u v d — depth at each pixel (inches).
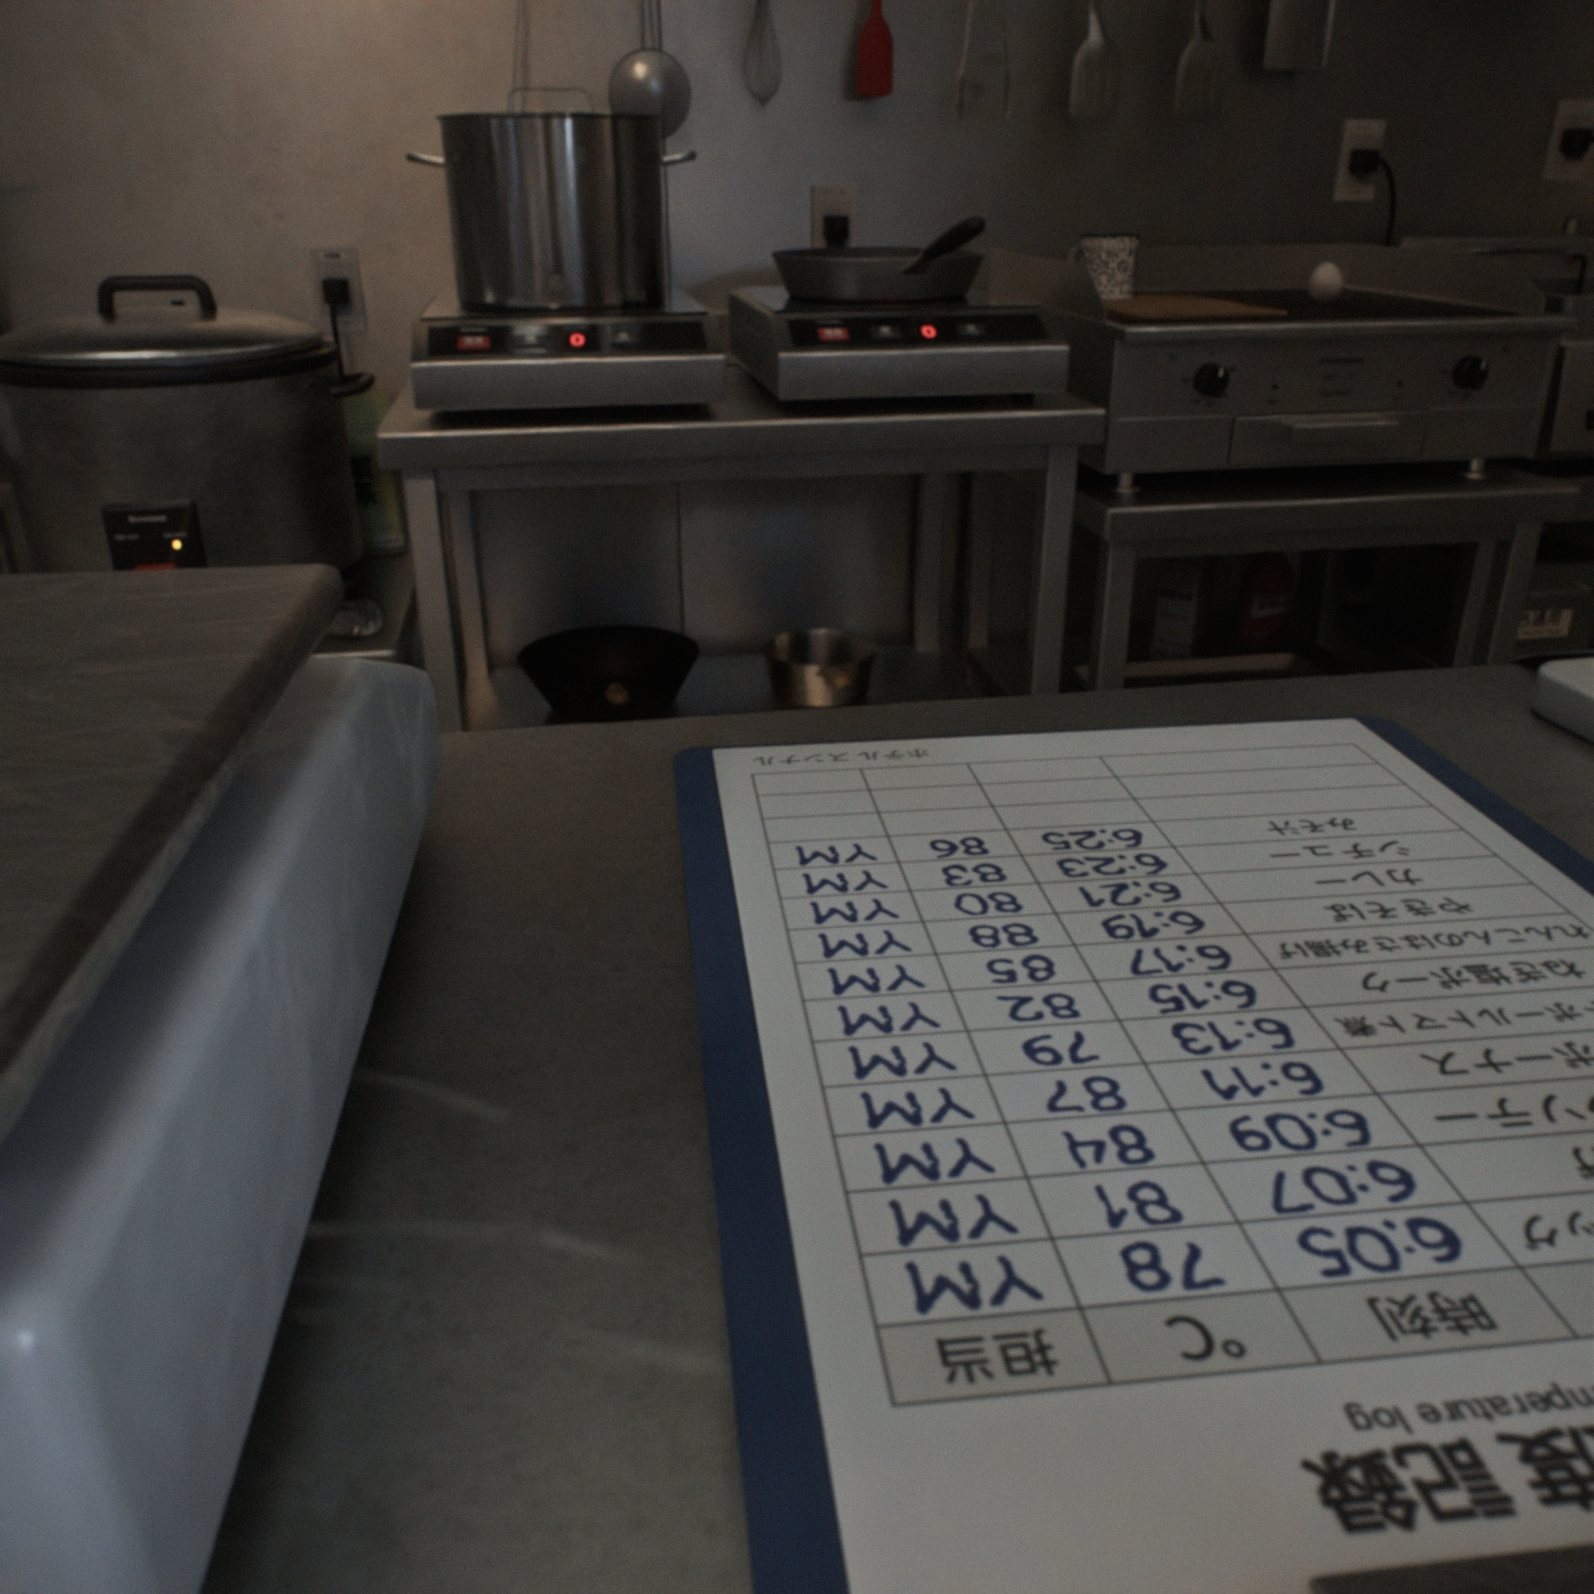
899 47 80.50
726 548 91.14
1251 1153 9.43
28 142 75.24
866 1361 7.80
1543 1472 7.12
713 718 17.32
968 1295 8.25
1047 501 66.60
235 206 78.17
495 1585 6.71
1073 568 95.86
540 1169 9.51
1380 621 94.09
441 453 59.77
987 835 13.94
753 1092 10.10
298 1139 8.14
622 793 15.25
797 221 83.50
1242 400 67.27
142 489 60.78
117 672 8.37
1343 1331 7.98
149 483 60.74
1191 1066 10.34
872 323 63.42
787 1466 7.18
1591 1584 6.38
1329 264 74.13
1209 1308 8.15
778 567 92.27
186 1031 6.51
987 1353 7.85
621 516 89.10
